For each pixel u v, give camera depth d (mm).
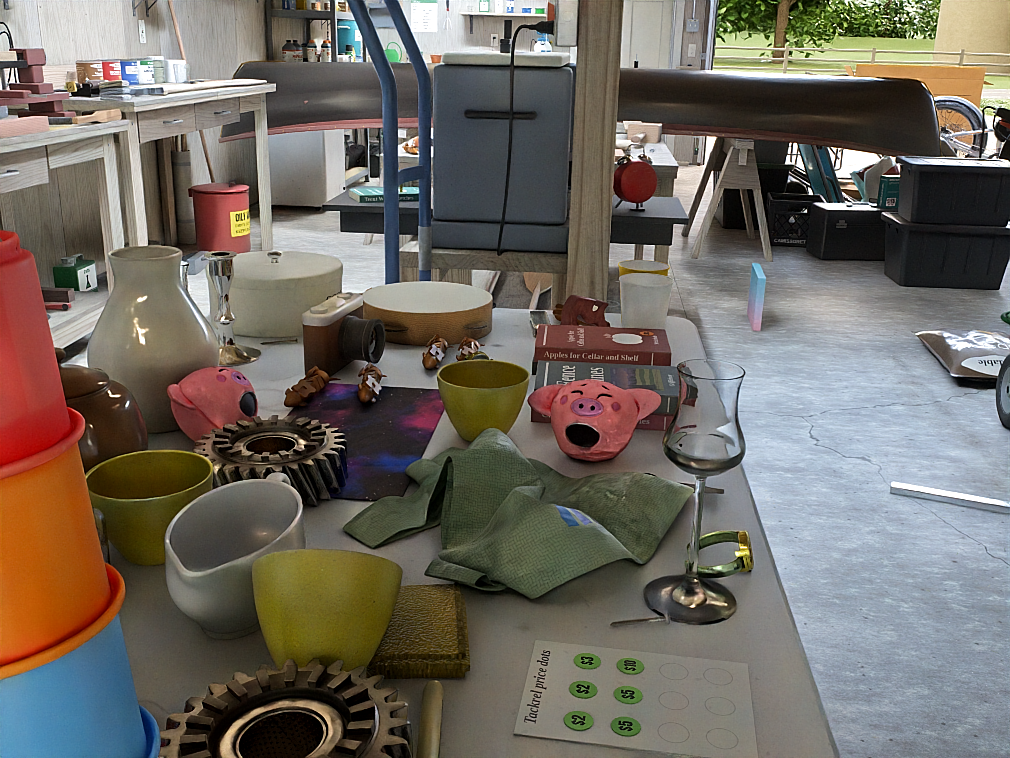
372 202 2416
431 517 907
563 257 2221
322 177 6819
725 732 634
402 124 5626
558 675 686
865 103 5572
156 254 1094
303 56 7728
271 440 979
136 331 1034
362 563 643
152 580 796
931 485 2811
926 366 3869
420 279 2072
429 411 1165
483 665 698
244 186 5378
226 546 794
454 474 872
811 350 4037
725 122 5477
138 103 3812
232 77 6007
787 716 653
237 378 1032
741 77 5575
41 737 346
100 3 4788
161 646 710
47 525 338
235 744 550
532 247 2257
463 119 2181
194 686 668
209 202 5246
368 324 1287
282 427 992
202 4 6006
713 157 6197
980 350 3719
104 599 369
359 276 5091
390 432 1101
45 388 337
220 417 1008
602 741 623
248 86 5066
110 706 368
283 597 634
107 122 3584
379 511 888
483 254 2232
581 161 2106
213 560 781
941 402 3477
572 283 2190
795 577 2305
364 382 1195
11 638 334
